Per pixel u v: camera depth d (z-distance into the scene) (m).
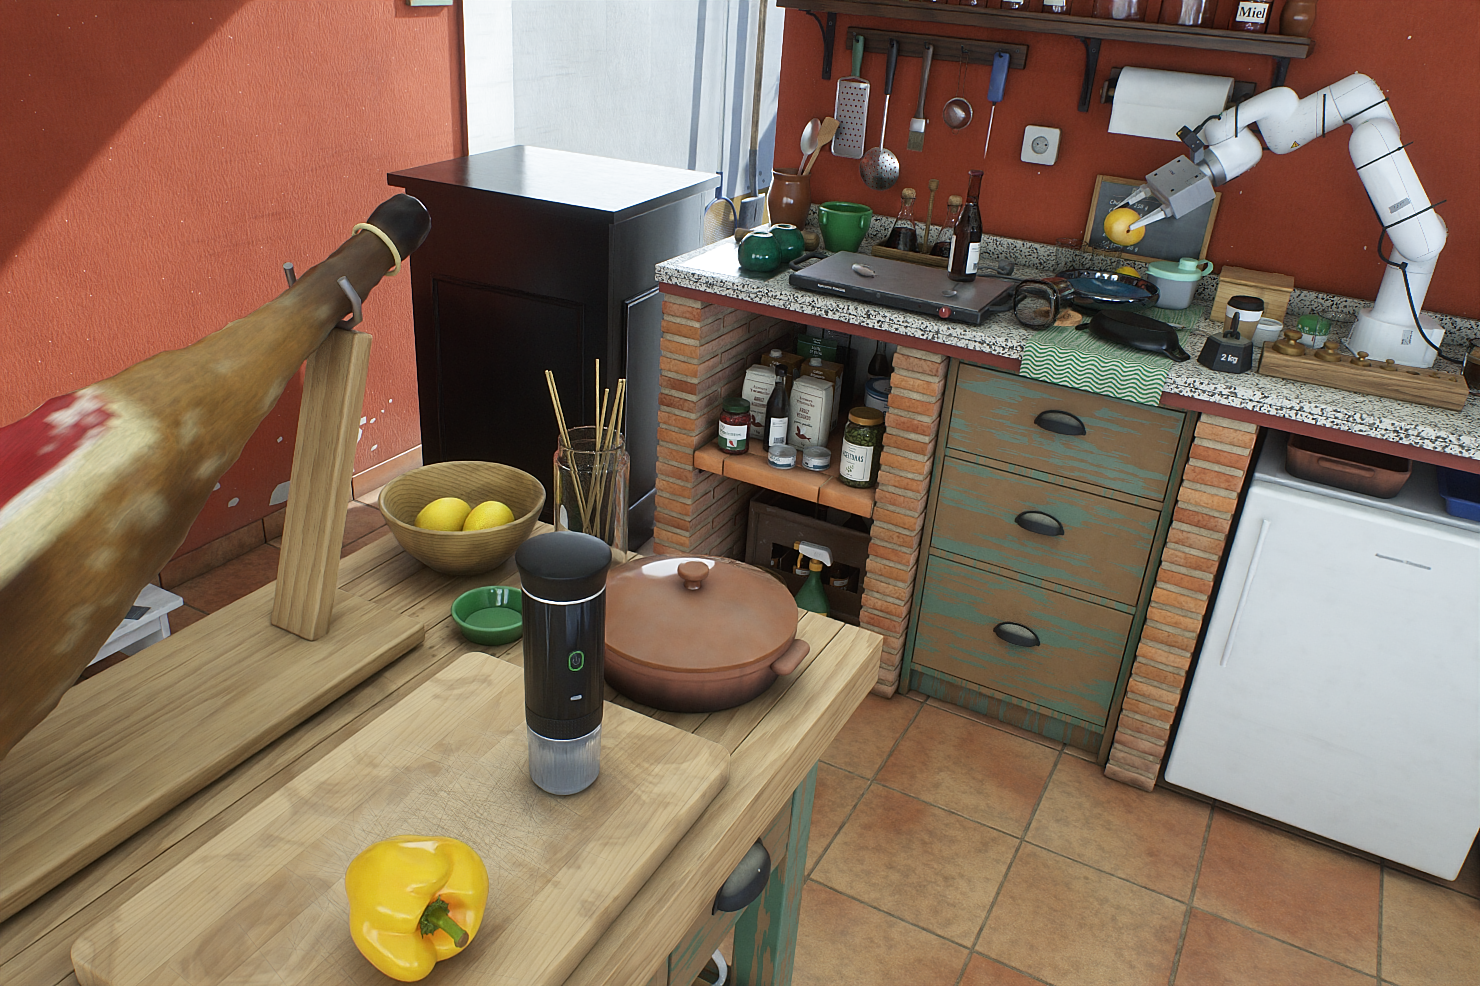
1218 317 2.382
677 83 4.362
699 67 4.472
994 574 2.445
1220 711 2.269
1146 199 2.538
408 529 1.232
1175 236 2.533
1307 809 2.256
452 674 1.087
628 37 4.001
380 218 1.087
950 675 2.596
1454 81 2.198
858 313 2.312
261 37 2.699
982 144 2.674
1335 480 2.080
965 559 2.467
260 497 3.071
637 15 4.013
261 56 2.713
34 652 0.812
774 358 2.778
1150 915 2.103
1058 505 2.316
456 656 1.162
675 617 1.099
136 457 0.863
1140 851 2.254
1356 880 2.218
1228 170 2.235
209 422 0.931
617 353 2.826
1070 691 2.459
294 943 0.793
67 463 0.824
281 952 0.785
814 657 1.203
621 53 3.989
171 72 2.520
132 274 2.566
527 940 0.808
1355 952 2.053
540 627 0.866
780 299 2.389
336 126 2.967
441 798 0.933
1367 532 2.012
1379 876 2.234
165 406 0.894
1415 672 2.060
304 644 1.112
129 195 2.510
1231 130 2.206
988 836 2.265
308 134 2.895
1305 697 2.175
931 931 2.038
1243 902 2.147
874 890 2.116
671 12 4.198
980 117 2.654
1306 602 2.108
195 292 2.724
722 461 2.627
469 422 3.047
